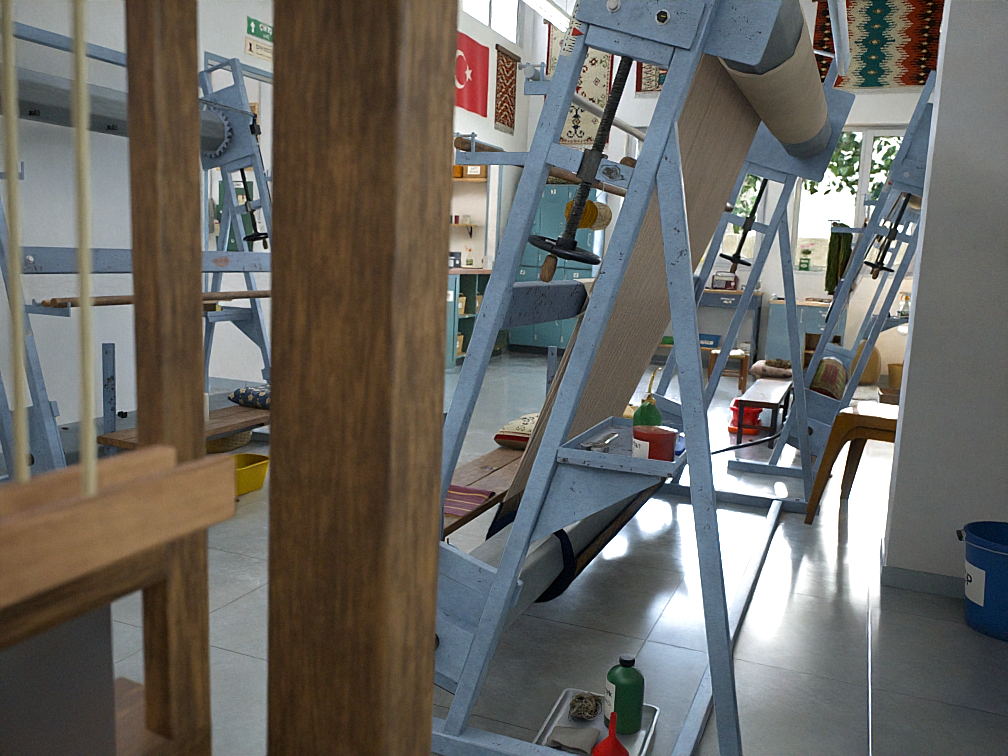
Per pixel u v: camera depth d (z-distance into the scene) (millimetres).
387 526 515
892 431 3576
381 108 483
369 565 521
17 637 416
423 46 492
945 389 2926
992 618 2654
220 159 4673
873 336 4331
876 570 3212
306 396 524
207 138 4495
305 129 503
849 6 8276
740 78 2149
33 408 3240
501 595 1820
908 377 2965
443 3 509
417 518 543
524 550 1795
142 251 497
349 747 543
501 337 9236
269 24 5456
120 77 4435
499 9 8798
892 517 3035
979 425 2901
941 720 2163
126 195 4545
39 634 429
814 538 3553
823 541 3520
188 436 524
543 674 2301
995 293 2838
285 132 508
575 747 1932
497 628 1841
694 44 1548
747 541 3474
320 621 540
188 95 502
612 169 1628
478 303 8703
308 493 532
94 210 4367
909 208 6621
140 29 479
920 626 2727
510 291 1768
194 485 384
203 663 553
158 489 364
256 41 5353
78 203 321
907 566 3036
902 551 3036
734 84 2582
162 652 527
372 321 501
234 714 2037
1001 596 2625
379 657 527
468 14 8107
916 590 3024
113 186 4462
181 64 495
